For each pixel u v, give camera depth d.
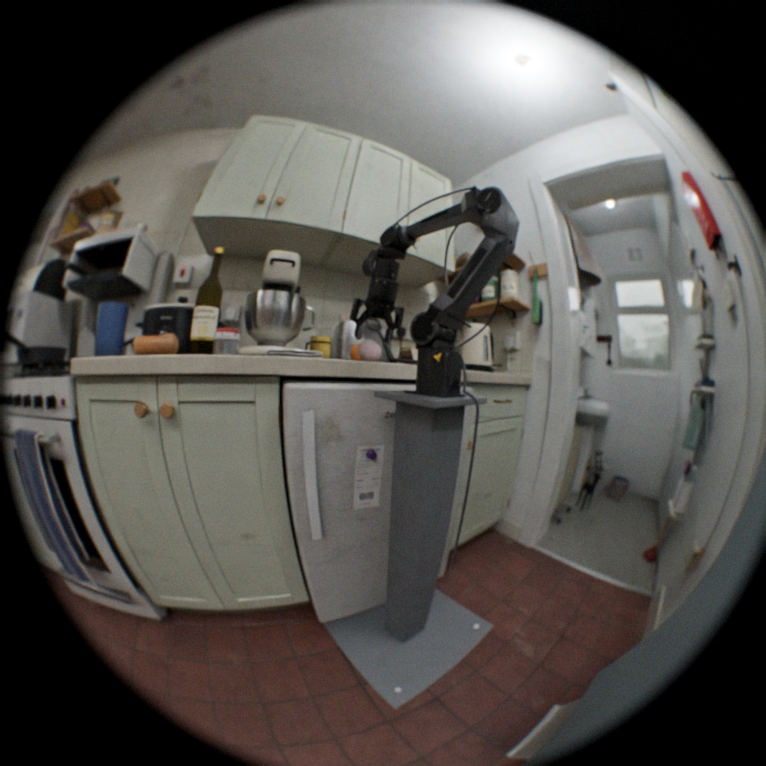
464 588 0.705
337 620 0.515
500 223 0.290
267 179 0.517
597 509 1.094
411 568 0.415
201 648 0.192
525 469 1.014
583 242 0.985
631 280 1.156
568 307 0.810
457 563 0.867
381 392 0.435
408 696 0.229
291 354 0.456
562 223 0.842
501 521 1.086
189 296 0.676
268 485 0.449
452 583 0.740
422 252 0.921
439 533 0.441
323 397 0.451
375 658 0.372
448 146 0.896
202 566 0.336
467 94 0.440
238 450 0.415
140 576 0.197
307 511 0.446
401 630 0.445
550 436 0.895
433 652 0.397
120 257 0.319
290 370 0.443
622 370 1.354
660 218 0.538
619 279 1.263
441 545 0.455
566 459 0.952
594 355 1.164
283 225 0.620
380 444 0.533
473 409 0.792
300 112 0.544
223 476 0.395
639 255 0.988
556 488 0.919
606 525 0.892
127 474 0.243
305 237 0.726
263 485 0.442
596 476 1.058
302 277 0.960
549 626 0.404
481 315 1.237
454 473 0.443
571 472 1.123
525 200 0.879
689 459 0.485
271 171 0.514
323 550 0.471
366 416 0.507
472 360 0.911
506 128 0.626
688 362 0.648
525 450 1.024
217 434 0.387
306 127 0.511
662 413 0.993
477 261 0.335
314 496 0.420
